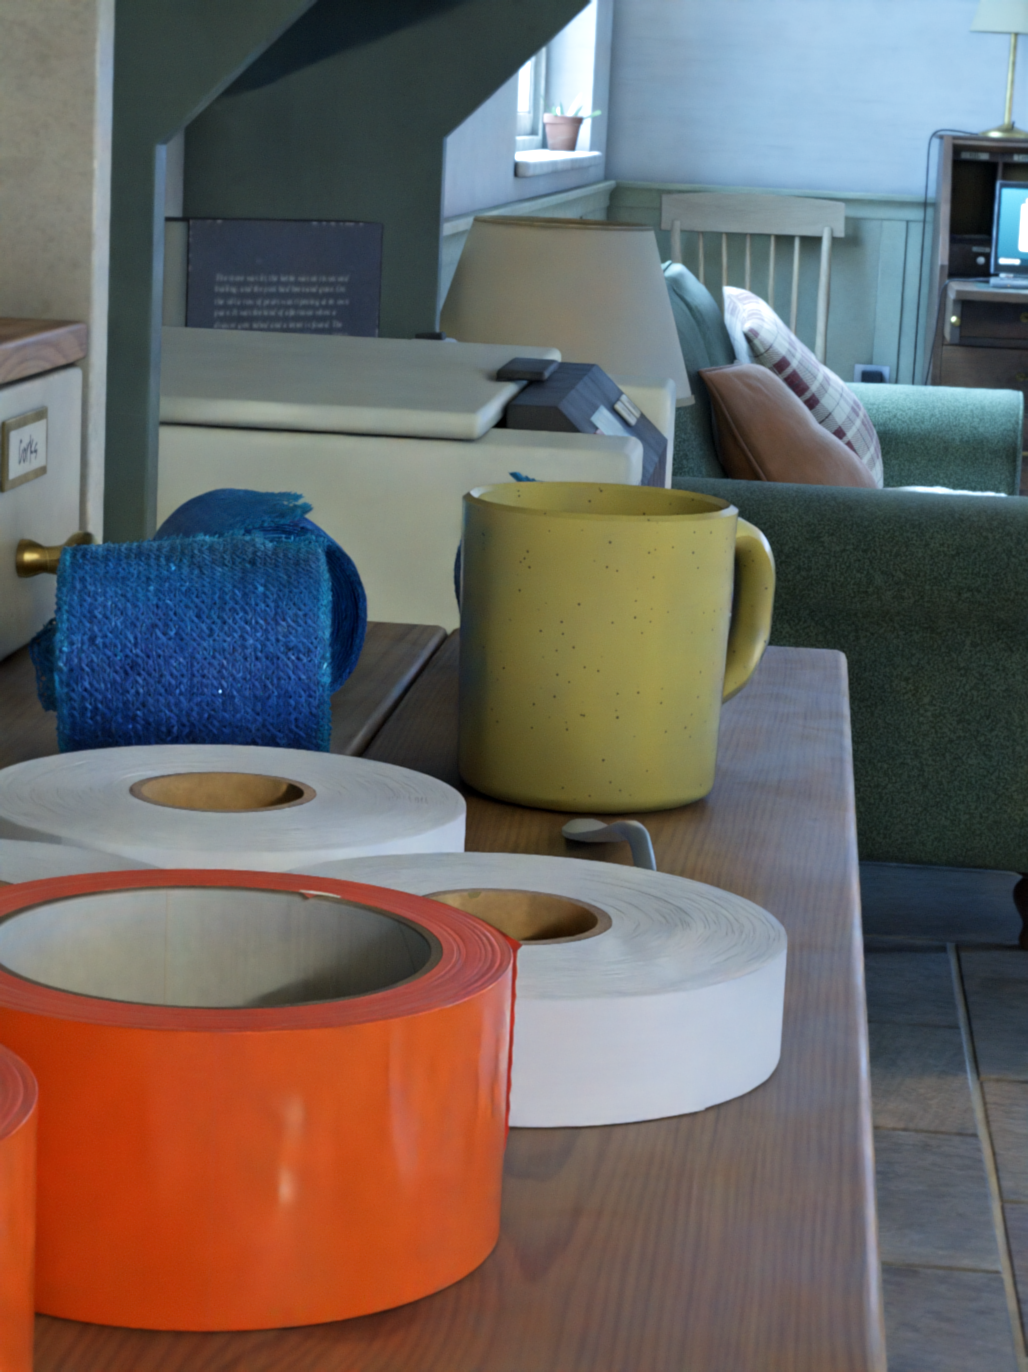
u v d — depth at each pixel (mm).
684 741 871
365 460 1315
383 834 722
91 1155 488
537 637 858
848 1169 584
